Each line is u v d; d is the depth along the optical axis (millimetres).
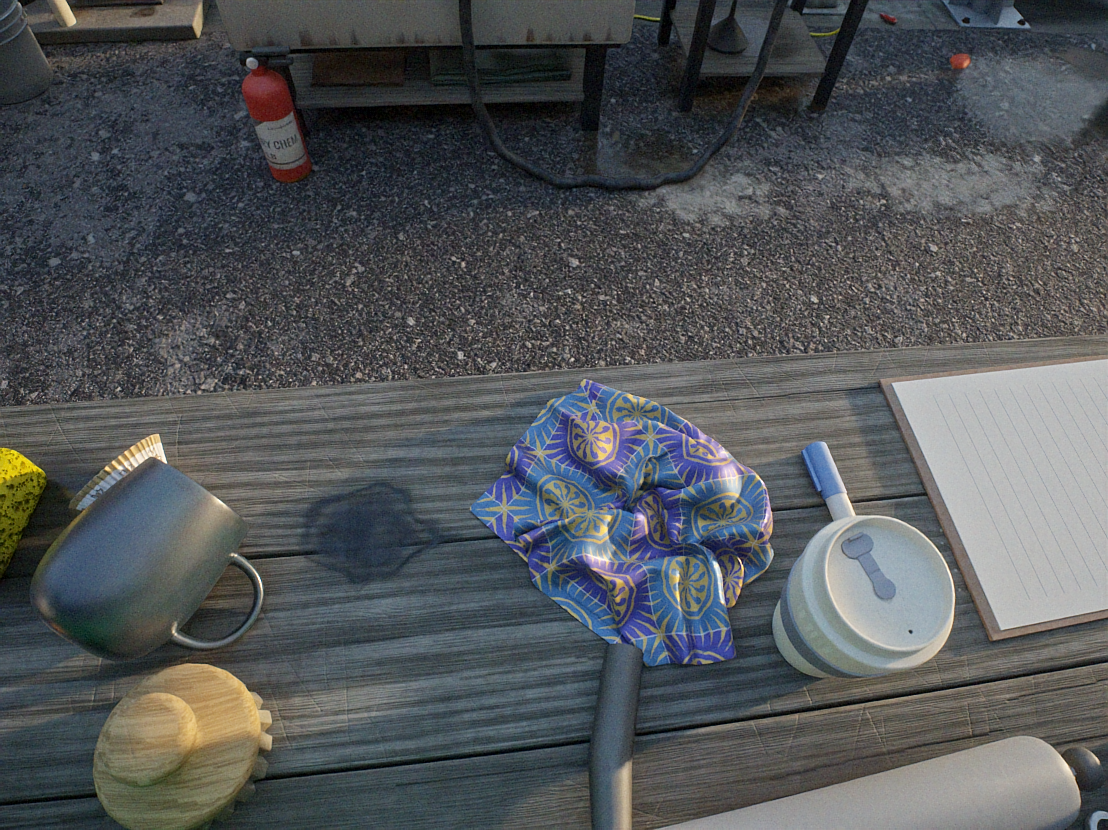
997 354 646
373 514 519
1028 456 582
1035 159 2173
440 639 475
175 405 556
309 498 523
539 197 1907
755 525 498
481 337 1643
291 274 1703
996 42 2538
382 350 1603
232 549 455
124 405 552
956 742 462
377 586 491
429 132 2020
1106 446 593
